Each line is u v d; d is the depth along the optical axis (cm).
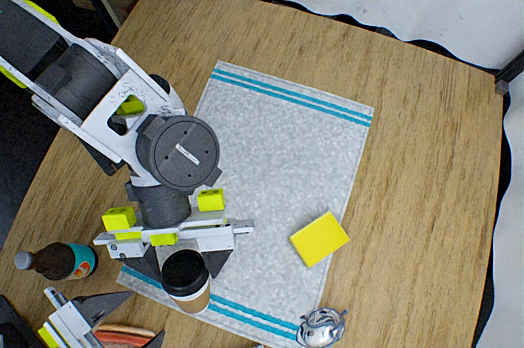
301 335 52.8
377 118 67.3
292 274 57.6
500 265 54.9
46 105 21.6
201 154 23.4
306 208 61.2
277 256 58.6
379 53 72.5
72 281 58.0
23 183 144.1
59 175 64.7
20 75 22.8
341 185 62.5
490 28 59.9
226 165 64.2
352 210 61.3
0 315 54.7
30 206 62.7
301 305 55.9
